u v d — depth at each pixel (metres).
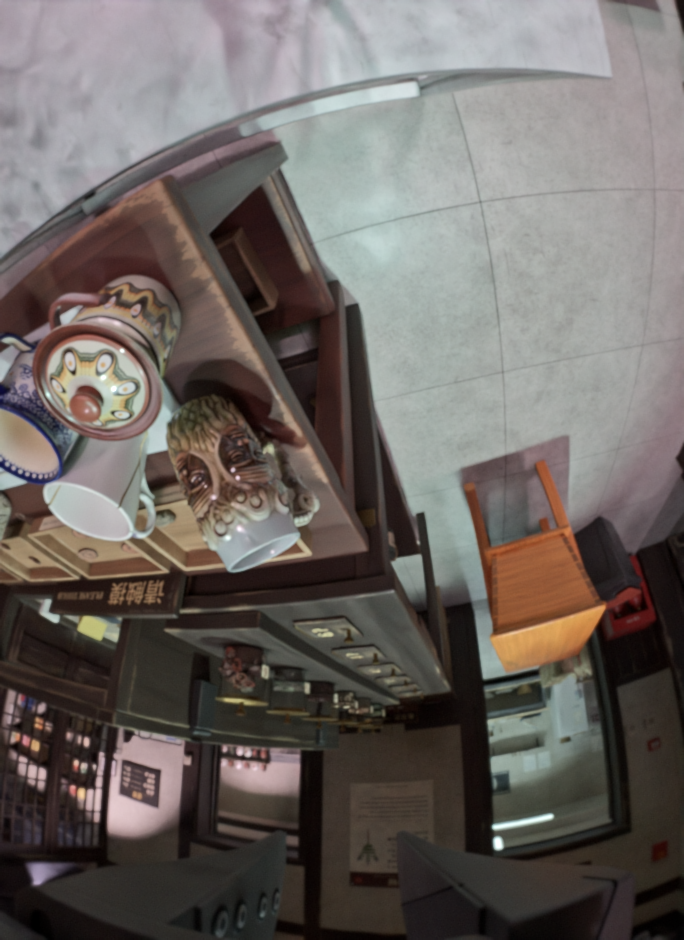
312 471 0.414
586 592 1.070
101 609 0.616
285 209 0.691
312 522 0.489
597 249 0.865
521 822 3.885
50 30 0.105
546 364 1.210
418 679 1.077
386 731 2.418
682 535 2.173
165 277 0.249
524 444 1.519
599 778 4.356
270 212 0.695
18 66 0.121
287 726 1.031
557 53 0.135
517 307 1.057
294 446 0.385
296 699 1.138
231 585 0.628
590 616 1.045
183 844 2.103
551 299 1.020
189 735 0.649
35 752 2.980
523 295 1.024
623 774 1.542
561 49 0.131
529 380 1.269
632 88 0.450
